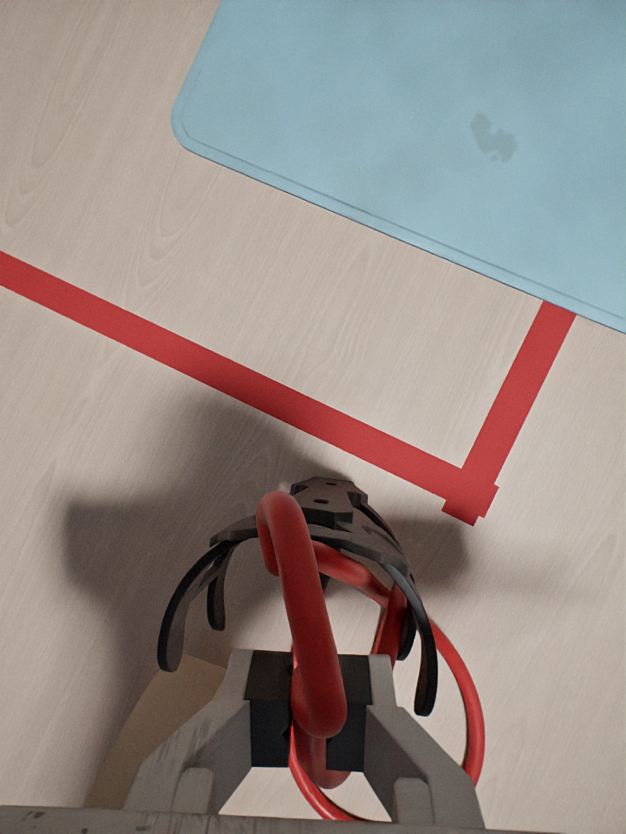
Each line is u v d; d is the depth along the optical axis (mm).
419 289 280
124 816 81
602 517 266
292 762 268
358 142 285
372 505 277
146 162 298
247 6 294
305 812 274
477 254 276
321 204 285
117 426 292
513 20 280
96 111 302
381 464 278
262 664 123
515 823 264
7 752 290
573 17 277
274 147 289
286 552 102
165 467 289
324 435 281
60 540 293
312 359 284
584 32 276
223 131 292
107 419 293
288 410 284
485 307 276
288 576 101
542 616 267
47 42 306
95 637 288
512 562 269
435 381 277
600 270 270
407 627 203
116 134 300
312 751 125
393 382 279
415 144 282
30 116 305
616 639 263
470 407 275
